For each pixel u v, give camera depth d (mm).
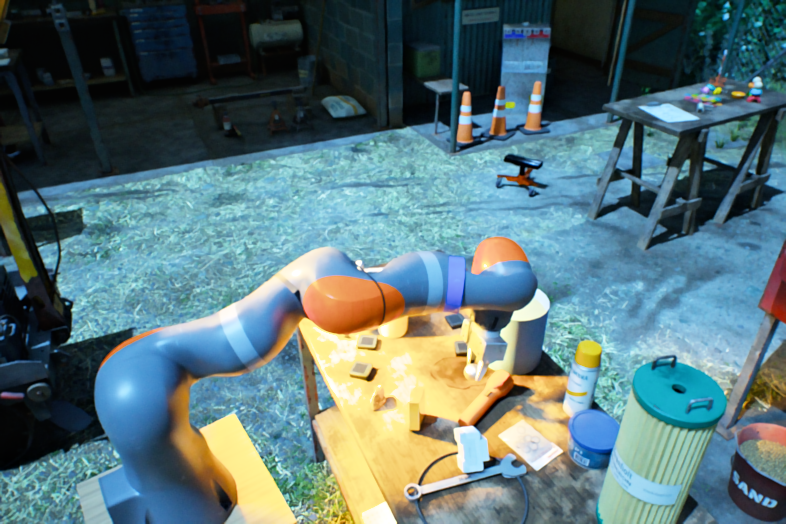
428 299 1183
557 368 1569
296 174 4805
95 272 3576
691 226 3793
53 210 4308
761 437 2159
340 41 6451
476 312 1315
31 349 2288
